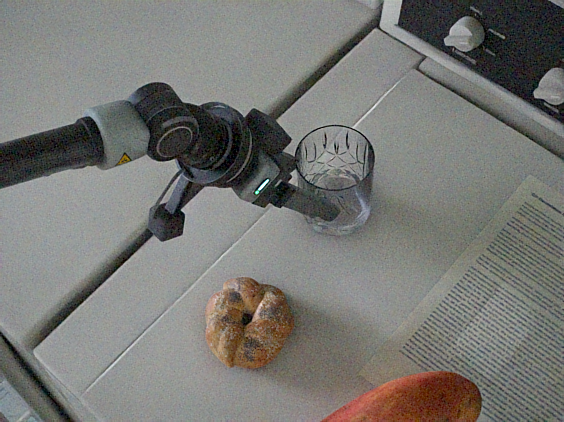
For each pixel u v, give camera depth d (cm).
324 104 105.1
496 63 101.1
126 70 109.9
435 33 105.0
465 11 100.0
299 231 94.5
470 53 103.0
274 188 77.6
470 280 90.1
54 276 94.9
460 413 75.6
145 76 109.2
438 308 88.7
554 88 94.5
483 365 85.1
